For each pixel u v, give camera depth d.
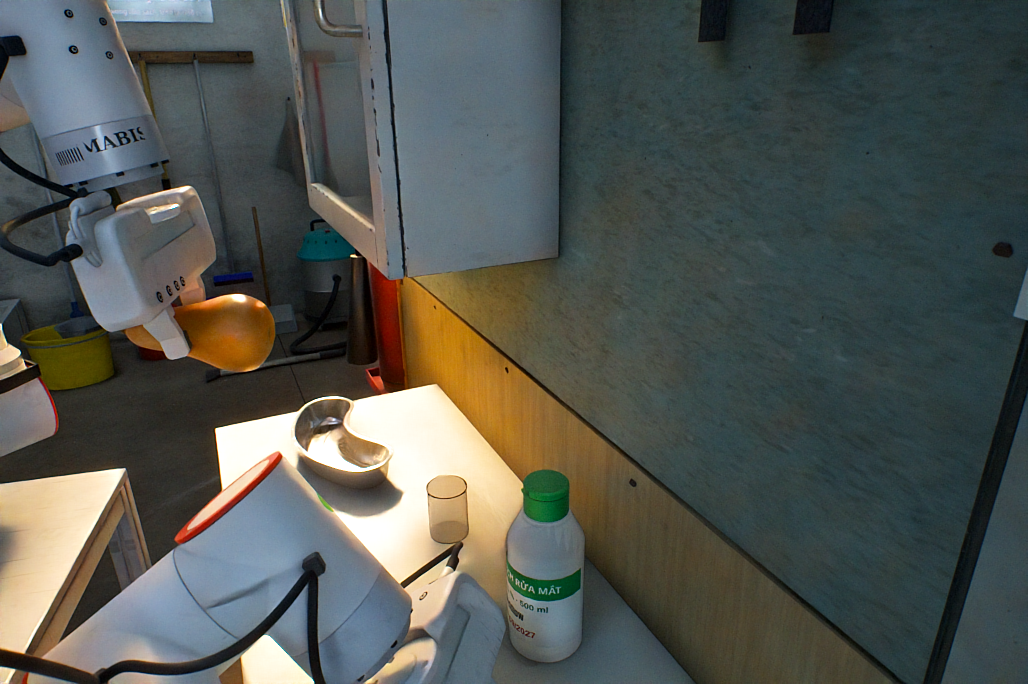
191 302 0.605
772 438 0.478
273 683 0.626
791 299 0.440
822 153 0.400
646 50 0.531
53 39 0.456
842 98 0.381
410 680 0.446
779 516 0.485
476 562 0.777
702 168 0.496
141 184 3.755
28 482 1.041
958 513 0.361
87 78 0.470
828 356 0.421
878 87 0.361
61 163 0.487
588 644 0.663
